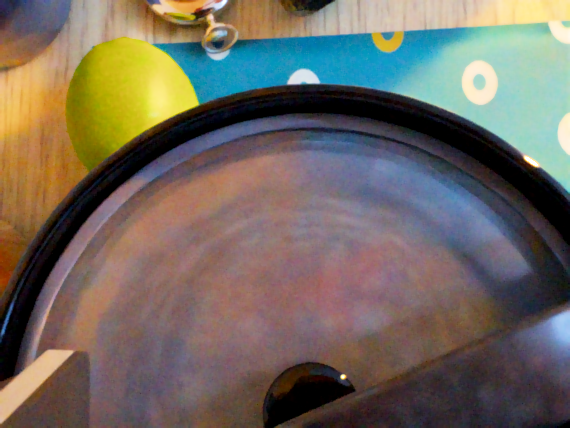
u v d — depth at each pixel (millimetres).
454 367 97
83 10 337
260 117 166
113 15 336
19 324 157
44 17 312
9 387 104
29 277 154
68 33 336
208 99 327
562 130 315
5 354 154
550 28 323
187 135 163
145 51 278
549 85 319
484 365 98
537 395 97
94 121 265
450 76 322
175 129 156
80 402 121
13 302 152
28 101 332
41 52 335
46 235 154
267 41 329
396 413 96
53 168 326
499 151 151
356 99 155
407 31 326
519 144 315
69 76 332
